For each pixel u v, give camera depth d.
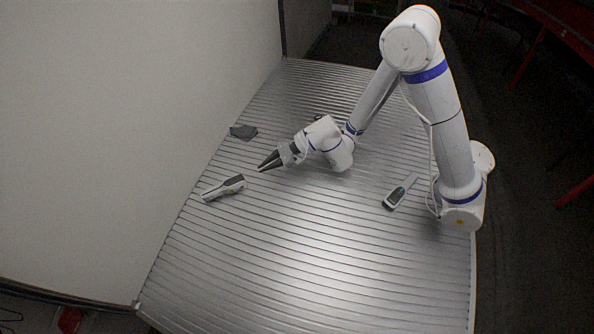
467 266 0.748
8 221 0.249
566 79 1.613
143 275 0.720
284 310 0.698
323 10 3.307
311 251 0.830
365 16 4.490
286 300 0.720
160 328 0.625
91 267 0.484
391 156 1.094
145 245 0.728
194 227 0.884
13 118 0.246
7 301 0.320
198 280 0.752
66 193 0.403
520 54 4.019
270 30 1.360
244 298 0.731
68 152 0.397
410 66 0.434
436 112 0.491
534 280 1.246
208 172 1.054
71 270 0.413
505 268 1.357
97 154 0.489
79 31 0.341
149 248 0.751
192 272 0.769
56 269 0.366
